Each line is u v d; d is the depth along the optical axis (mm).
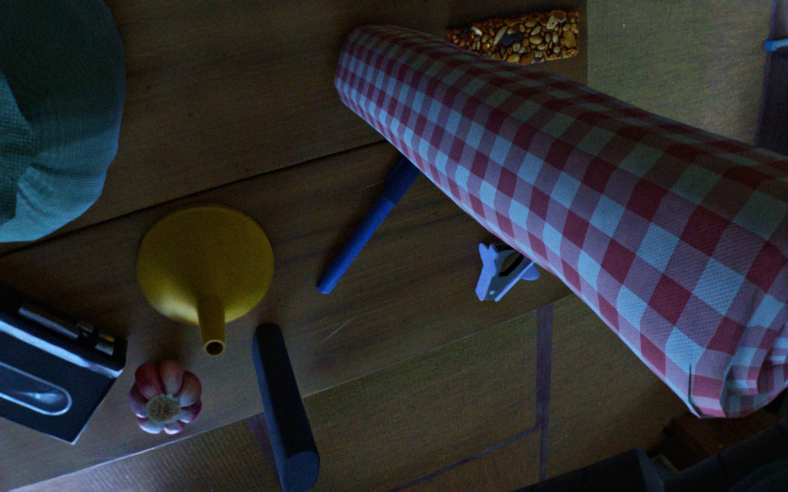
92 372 315
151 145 301
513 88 165
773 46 1400
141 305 342
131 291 335
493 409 1673
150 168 306
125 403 370
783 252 82
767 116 1562
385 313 422
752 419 2110
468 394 1591
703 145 111
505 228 160
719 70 1393
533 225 143
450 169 181
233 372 393
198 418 401
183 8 274
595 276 119
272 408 315
